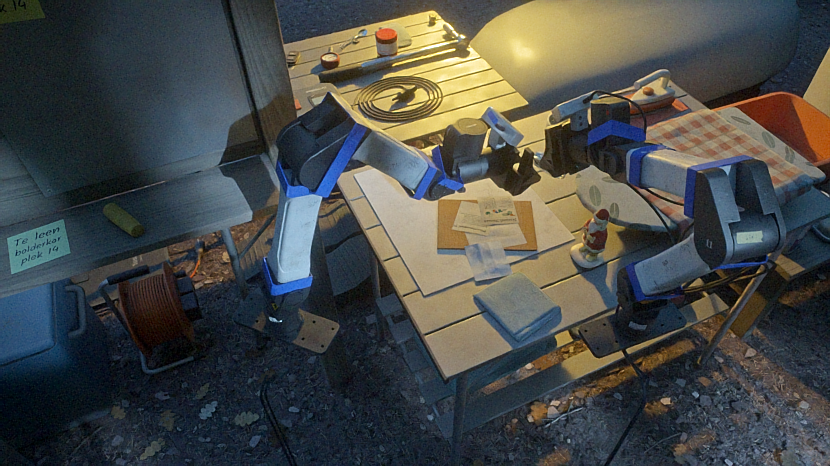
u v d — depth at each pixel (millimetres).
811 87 1865
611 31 1973
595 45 1924
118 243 958
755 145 1310
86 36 835
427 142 1582
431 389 1479
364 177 1362
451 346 1053
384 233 1243
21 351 1417
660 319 1077
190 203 1021
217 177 1067
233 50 944
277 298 973
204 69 945
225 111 1012
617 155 939
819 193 1319
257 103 1013
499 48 2001
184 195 1035
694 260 812
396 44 1714
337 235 2125
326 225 2168
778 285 1688
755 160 748
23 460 1478
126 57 879
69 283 1721
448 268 1174
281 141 847
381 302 1665
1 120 862
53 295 1568
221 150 1069
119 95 914
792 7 2166
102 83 890
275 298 971
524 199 1308
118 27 845
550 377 1500
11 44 800
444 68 1721
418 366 1524
